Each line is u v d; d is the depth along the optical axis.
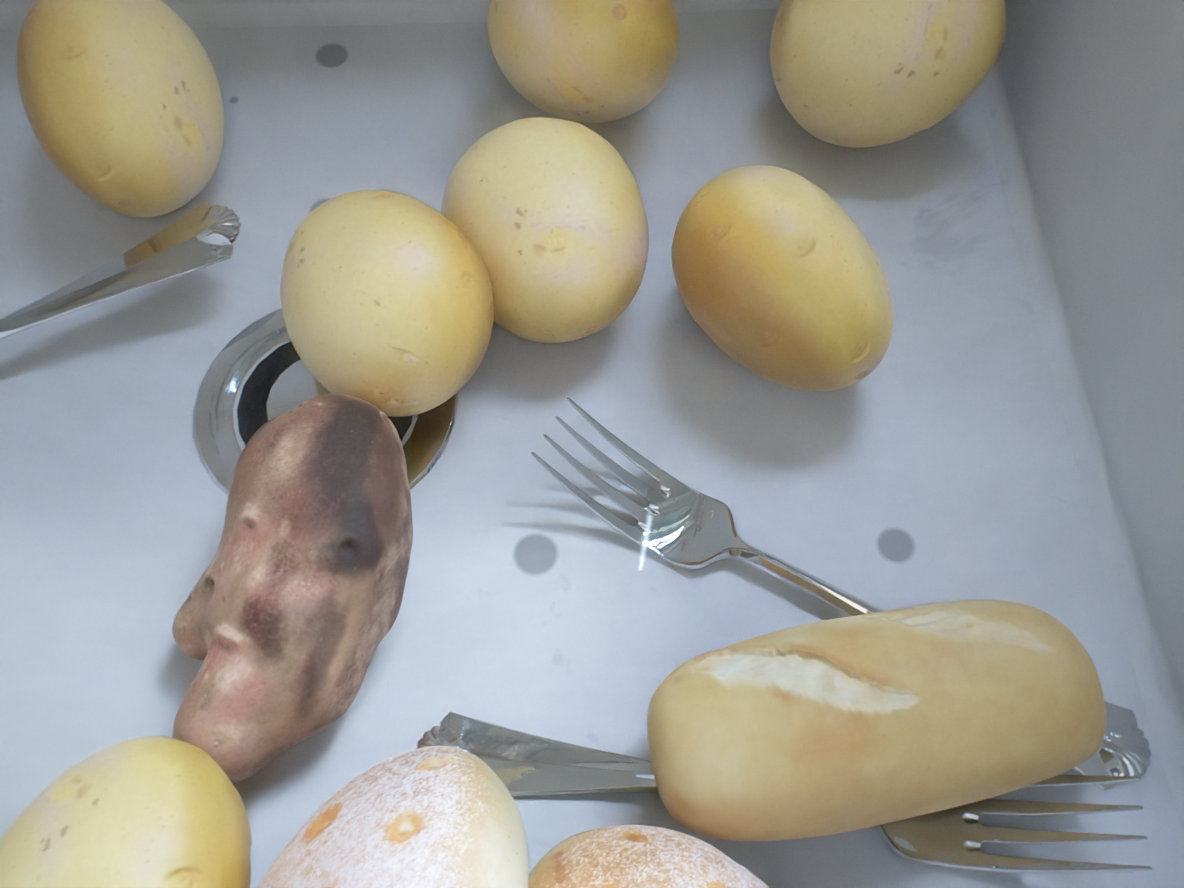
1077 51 0.435
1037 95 0.465
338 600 0.353
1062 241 0.446
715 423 0.429
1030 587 0.400
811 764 0.325
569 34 0.424
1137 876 0.360
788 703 0.331
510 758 0.371
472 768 0.309
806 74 0.450
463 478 0.419
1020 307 0.451
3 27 0.514
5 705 0.383
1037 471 0.420
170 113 0.428
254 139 0.489
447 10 0.519
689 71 0.507
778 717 0.330
